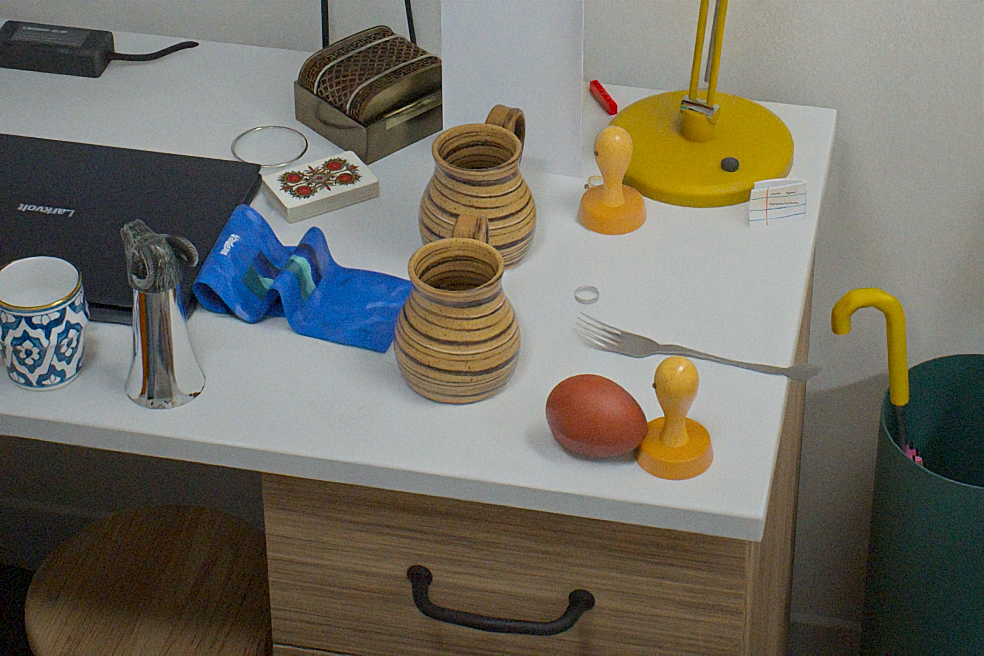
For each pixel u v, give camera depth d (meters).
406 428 1.872
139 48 2.366
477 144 2.065
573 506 1.817
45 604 2.136
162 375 1.885
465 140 2.061
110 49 2.334
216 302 2.004
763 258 2.064
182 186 2.116
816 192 2.150
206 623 2.119
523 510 1.855
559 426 1.822
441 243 1.912
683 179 2.135
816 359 2.468
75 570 2.175
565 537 1.859
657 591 1.866
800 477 2.544
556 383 1.920
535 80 2.134
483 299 1.866
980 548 2.253
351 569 1.921
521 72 2.134
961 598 2.286
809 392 2.489
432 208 2.031
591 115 2.260
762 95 2.333
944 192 2.343
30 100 2.284
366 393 1.909
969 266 2.377
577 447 1.822
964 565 2.267
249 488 2.711
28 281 1.932
